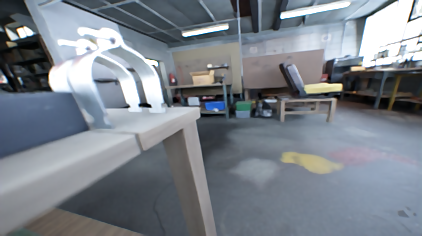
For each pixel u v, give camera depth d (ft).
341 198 2.497
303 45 13.549
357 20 11.930
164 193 2.904
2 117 0.336
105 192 3.051
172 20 10.885
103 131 0.515
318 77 7.867
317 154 3.961
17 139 0.356
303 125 6.440
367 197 2.481
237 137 5.577
